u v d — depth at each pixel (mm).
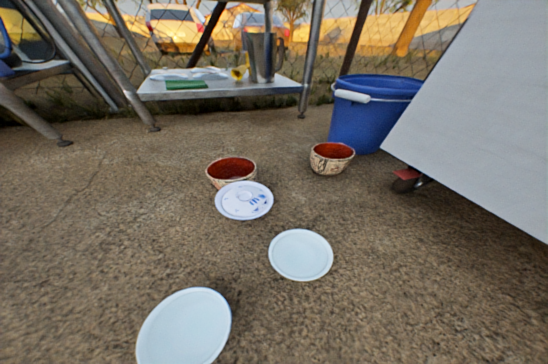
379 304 245
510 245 321
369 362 201
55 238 309
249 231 330
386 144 328
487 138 203
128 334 214
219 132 653
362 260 292
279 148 573
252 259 289
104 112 724
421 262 292
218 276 267
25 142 561
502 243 324
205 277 266
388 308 241
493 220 365
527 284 270
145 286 254
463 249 312
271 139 620
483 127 203
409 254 302
